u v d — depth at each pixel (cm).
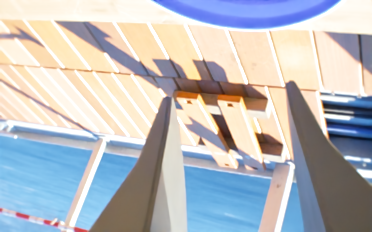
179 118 256.2
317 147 12.5
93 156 303.8
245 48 187.4
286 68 190.3
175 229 14.0
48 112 299.8
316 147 12.5
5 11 52.1
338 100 222.0
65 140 327.2
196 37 190.6
